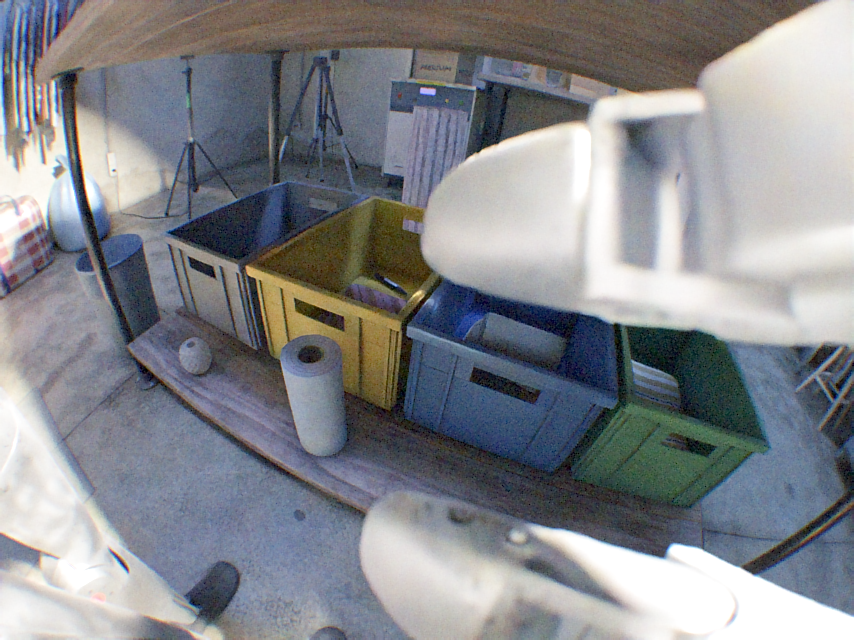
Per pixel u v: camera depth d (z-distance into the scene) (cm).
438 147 144.9
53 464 15.1
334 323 82.5
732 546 54.5
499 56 66.4
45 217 118.2
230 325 74.1
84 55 24.2
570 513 52.4
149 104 161.5
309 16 38.0
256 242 100.7
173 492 56.7
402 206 94.5
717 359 62.0
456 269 5.0
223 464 65.9
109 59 34.0
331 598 48.1
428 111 136.1
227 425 57.8
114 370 77.8
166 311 103.3
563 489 56.8
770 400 103.0
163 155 194.1
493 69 209.3
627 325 86.6
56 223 112.5
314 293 55.6
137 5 16.1
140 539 45.4
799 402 102.7
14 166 82.7
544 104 210.9
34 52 48.3
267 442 57.0
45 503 12.6
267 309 65.2
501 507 53.1
